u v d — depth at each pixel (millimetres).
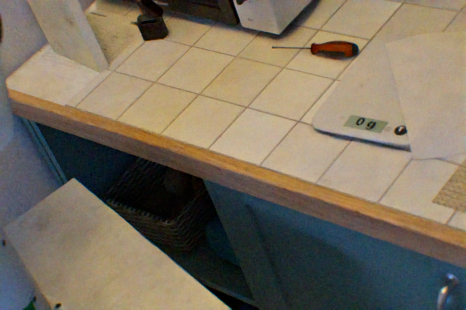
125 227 1453
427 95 1412
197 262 1918
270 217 1542
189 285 1331
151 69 1699
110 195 1992
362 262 1461
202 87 1618
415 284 1412
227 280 1860
